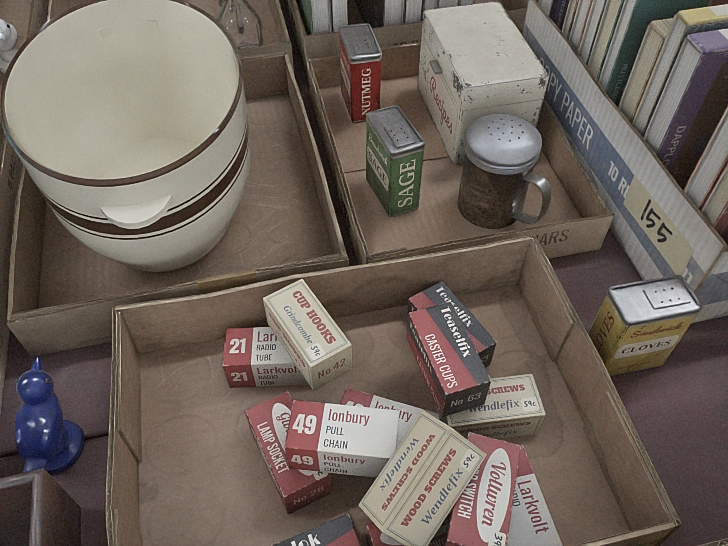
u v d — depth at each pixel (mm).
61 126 654
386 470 433
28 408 479
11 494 440
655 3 579
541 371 565
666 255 584
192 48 671
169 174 497
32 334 552
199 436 528
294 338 500
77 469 515
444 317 512
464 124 677
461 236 655
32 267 610
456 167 717
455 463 417
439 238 653
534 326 594
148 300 555
